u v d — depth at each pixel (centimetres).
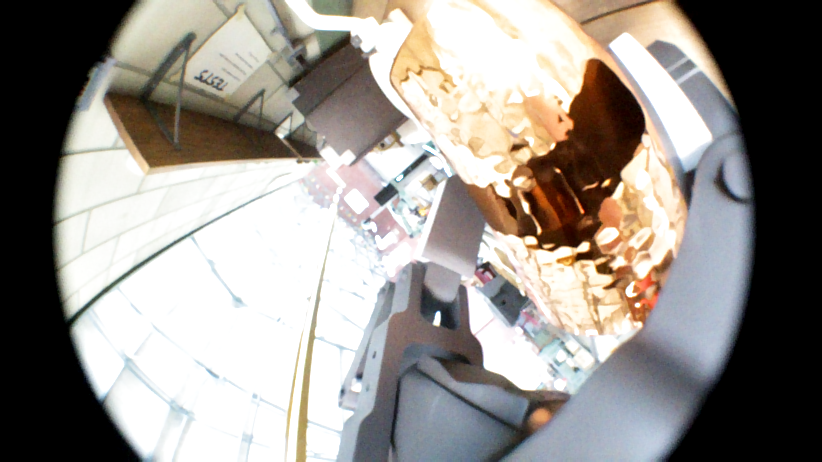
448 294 7.7
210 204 120.4
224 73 44.6
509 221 5.8
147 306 313.0
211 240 661.8
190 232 119.3
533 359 644.9
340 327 899.7
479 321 927.9
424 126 6.2
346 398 7.3
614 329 5.0
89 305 32.6
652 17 9.5
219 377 245.0
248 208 1029.5
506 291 369.8
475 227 8.7
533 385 575.9
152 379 233.0
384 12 51.5
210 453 219.3
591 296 5.0
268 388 469.8
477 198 6.5
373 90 87.3
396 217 379.8
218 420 300.1
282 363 577.0
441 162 24.6
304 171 444.5
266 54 52.8
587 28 18.8
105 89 13.8
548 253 5.4
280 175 261.5
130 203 42.9
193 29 24.0
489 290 396.3
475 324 929.4
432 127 5.8
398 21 45.7
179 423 224.3
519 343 727.4
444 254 7.9
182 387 295.8
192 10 19.7
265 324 669.2
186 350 226.7
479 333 891.3
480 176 5.6
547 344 649.8
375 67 31.8
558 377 490.5
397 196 362.8
